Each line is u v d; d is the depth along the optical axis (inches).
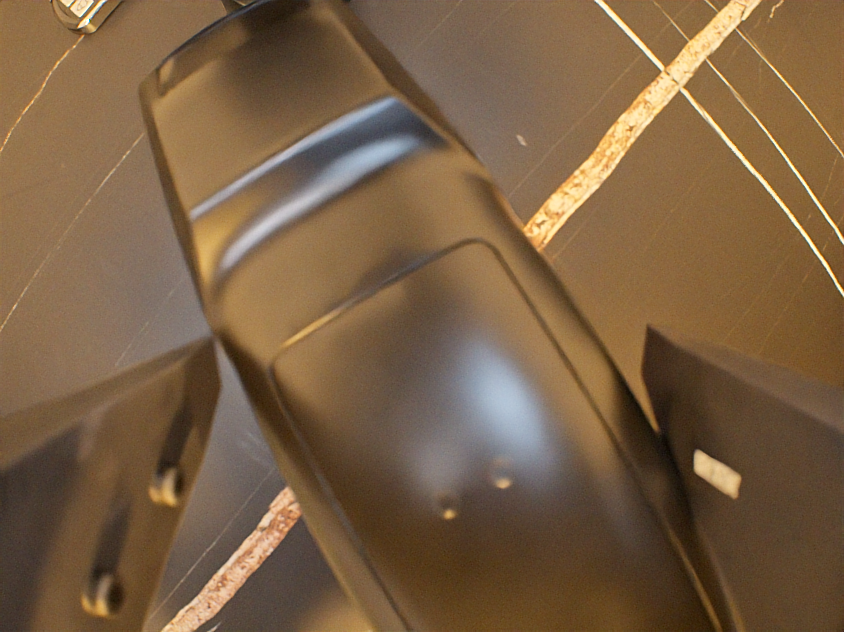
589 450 3.27
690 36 9.81
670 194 9.91
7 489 1.98
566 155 9.85
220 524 9.97
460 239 3.64
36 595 2.07
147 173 9.72
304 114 3.75
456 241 3.63
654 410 3.95
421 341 3.45
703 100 9.86
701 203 9.93
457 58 9.76
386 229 3.68
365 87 3.74
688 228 9.94
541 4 9.74
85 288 9.77
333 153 3.75
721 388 3.08
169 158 3.82
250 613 10.05
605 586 3.08
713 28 9.81
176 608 10.02
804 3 9.82
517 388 3.35
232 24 4.49
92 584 2.42
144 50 9.63
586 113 9.83
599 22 9.77
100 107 9.65
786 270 10.00
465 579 3.15
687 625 3.04
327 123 3.70
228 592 10.03
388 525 3.27
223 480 9.95
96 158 9.69
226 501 9.96
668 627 3.02
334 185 3.79
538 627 3.06
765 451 2.70
